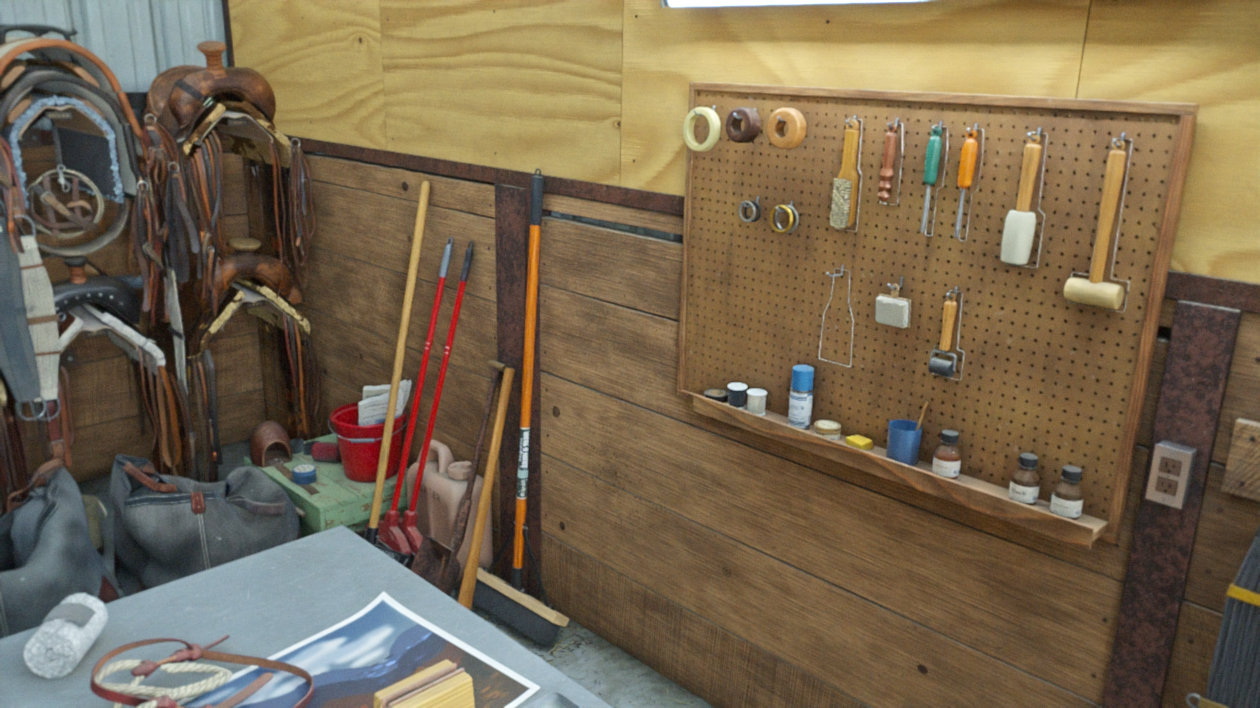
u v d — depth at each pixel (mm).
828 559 2477
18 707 1343
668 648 2980
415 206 3516
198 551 3209
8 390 3612
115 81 3404
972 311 2039
